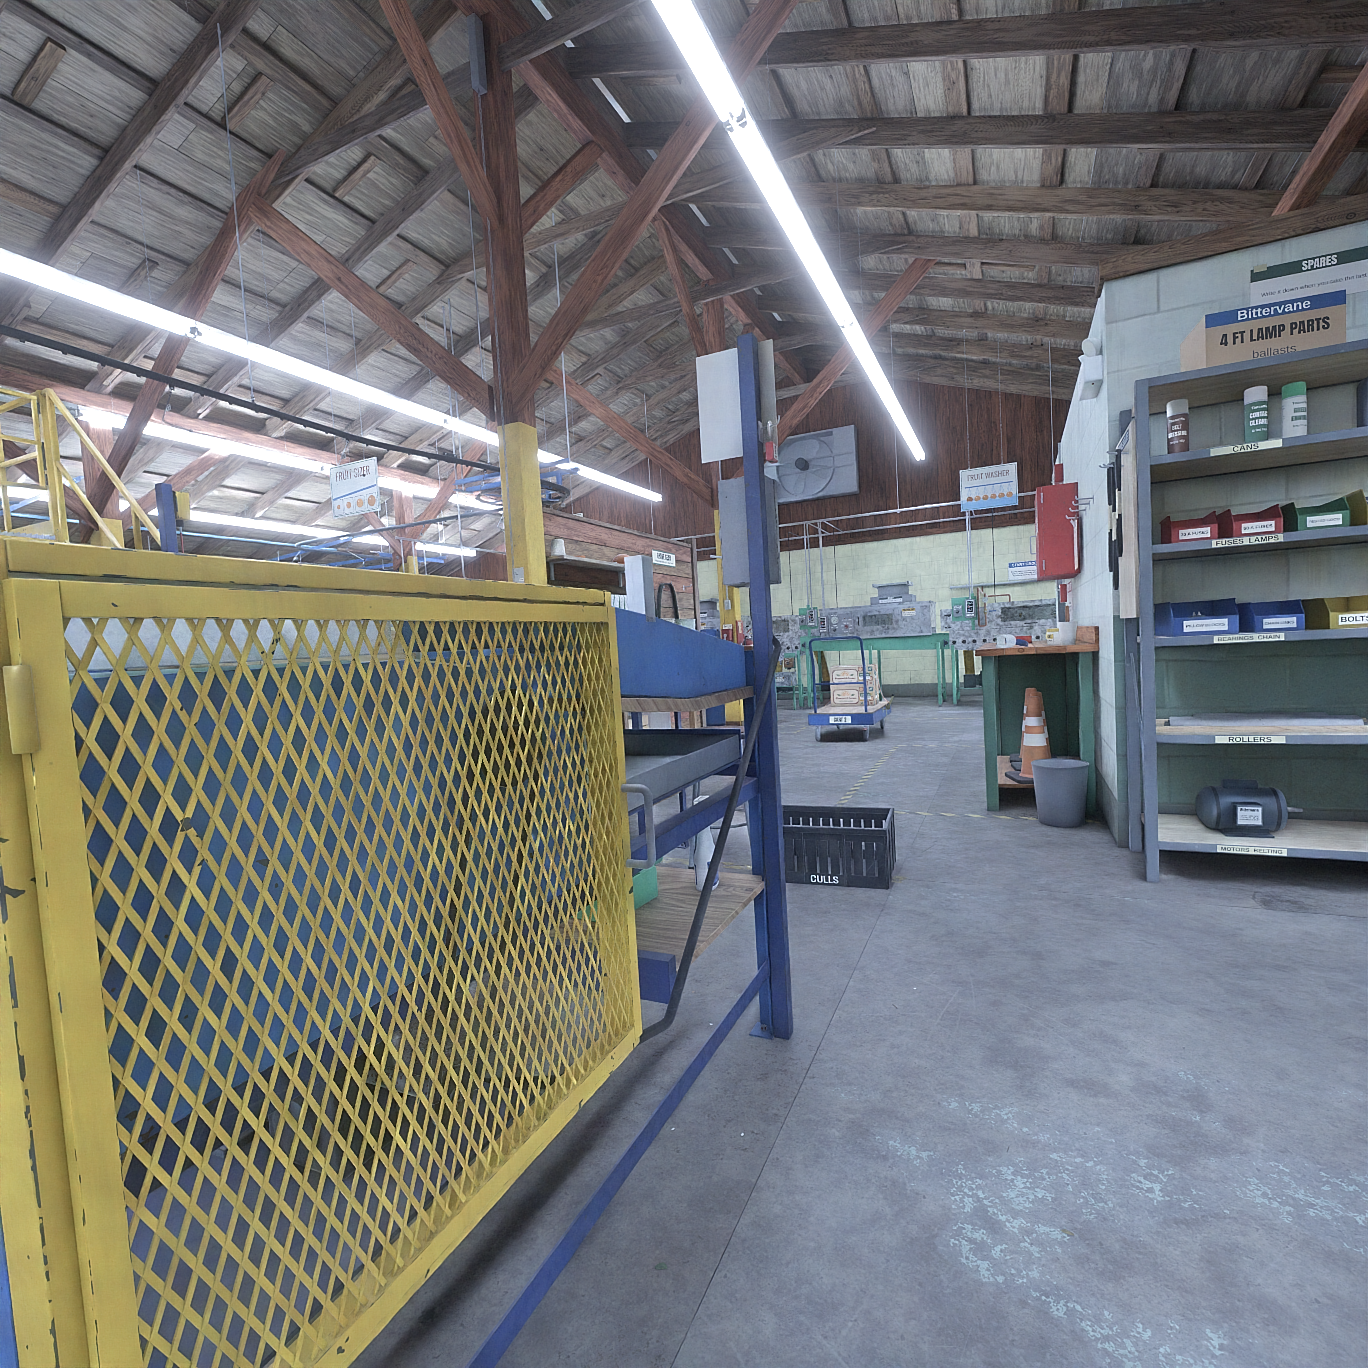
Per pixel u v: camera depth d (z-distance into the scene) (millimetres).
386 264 6627
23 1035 410
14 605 401
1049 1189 1241
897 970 2079
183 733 540
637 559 1262
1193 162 4894
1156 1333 980
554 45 4270
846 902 2633
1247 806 2582
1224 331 2490
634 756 1902
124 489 4265
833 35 4429
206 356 6934
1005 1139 1368
